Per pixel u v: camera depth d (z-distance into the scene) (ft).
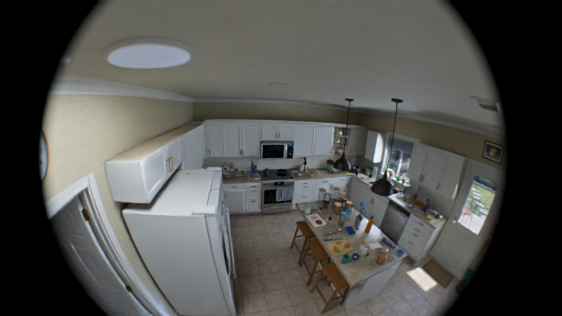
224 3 0.840
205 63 2.411
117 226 2.758
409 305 4.432
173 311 4.187
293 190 12.618
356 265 4.933
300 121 12.549
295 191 13.094
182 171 5.706
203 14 0.952
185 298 4.057
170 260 3.528
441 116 5.604
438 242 6.841
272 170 14.365
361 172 14.453
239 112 12.539
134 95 3.697
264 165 14.114
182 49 1.524
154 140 4.849
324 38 1.383
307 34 1.344
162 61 1.780
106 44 0.924
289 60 2.283
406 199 9.277
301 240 10.314
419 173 8.437
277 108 13.134
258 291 6.516
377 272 4.448
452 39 0.603
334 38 1.344
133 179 2.815
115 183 2.710
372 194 11.572
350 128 14.081
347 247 5.747
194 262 3.702
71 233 1.778
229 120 11.372
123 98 3.185
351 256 5.399
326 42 1.475
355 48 1.485
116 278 2.396
